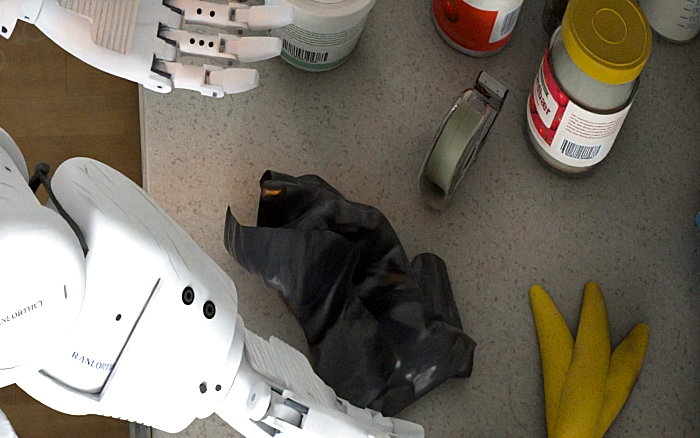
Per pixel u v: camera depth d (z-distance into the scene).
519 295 0.897
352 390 0.822
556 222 0.924
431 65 0.982
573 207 0.930
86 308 0.639
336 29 0.926
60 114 2.052
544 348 0.871
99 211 0.627
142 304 0.653
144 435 0.922
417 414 0.855
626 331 0.886
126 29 0.813
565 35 0.862
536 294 0.891
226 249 0.892
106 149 2.026
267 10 0.821
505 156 0.948
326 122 0.956
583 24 0.857
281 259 0.817
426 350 0.833
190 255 0.660
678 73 0.990
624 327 0.888
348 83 0.972
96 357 0.652
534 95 0.924
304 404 0.649
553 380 0.853
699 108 0.975
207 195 0.925
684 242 0.920
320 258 0.815
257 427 0.682
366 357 0.809
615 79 0.848
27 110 2.054
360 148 0.947
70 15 0.805
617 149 0.954
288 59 0.972
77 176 0.640
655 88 0.982
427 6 1.008
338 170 0.938
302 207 0.873
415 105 0.965
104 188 0.645
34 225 0.579
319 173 0.936
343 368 0.828
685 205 0.934
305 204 0.871
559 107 0.891
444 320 0.869
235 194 0.926
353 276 0.870
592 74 0.852
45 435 1.815
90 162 0.666
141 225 0.635
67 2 0.803
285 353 0.734
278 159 0.940
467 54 0.986
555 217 0.926
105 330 0.646
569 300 0.896
